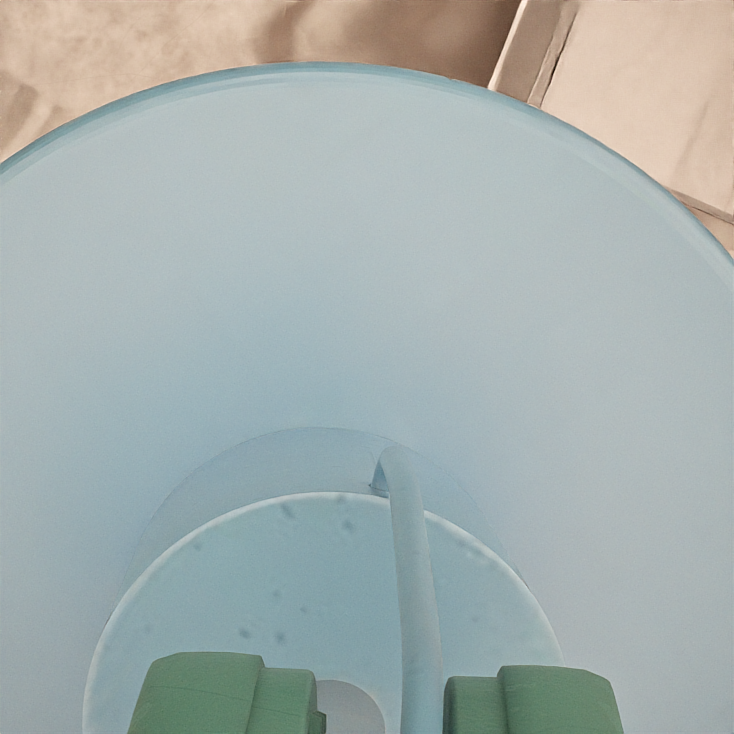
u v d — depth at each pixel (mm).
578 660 188
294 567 145
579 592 187
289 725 96
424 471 171
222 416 183
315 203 181
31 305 181
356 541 145
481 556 145
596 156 182
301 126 180
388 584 145
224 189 181
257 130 180
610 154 183
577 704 99
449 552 145
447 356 184
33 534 184
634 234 183
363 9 475
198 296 182
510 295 183
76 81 469
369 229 182
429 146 181
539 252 183
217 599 145
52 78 469
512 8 478
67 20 467
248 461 169
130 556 185
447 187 182
